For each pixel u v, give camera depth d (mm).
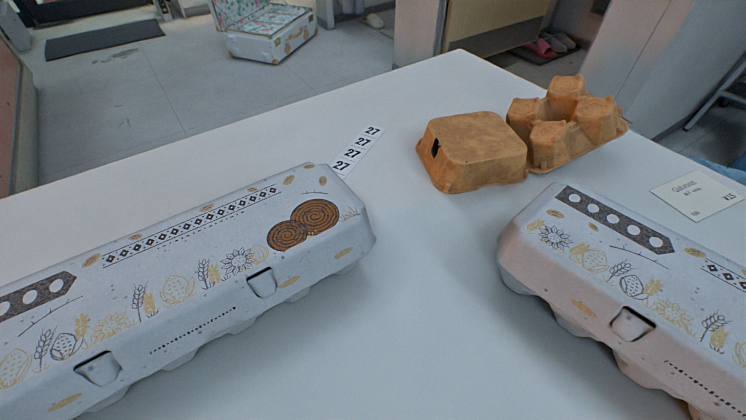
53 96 2179
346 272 308
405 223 346
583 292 224
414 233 337
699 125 1853
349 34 2787
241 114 2000
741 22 1329
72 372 189
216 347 265
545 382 244
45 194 383
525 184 382
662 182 381
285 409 235
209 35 2820
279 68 2394
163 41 2751
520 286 272
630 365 226
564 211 260
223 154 427
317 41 2701
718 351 189
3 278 310
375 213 356
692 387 196
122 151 1779
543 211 261
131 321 206
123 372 206
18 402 181
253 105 2066
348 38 2732
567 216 257
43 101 2138
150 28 2916
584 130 368
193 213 265
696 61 1319
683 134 1801
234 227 255
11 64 1936
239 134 456
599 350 258
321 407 236
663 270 224
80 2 3085
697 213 348
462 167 355
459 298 289
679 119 1751
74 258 238
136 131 1900
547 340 264
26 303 215
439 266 311
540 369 250
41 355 193
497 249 270
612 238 242
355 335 269
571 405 234
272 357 259
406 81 547
